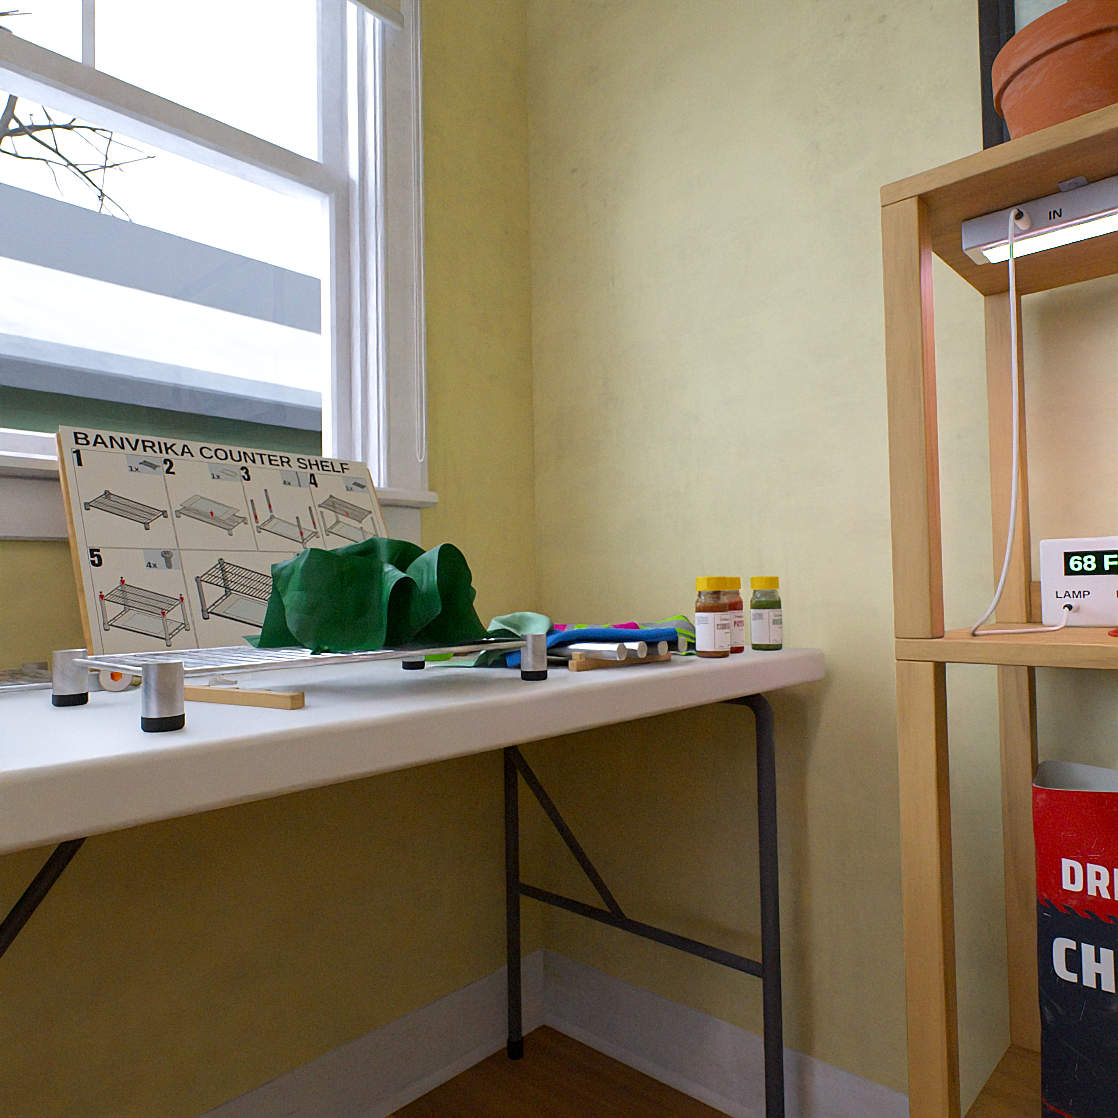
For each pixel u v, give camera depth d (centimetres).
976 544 104.5
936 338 108.2
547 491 157.6
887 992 111.7
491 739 67.1
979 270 90.2
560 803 154.3
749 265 127.7
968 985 104.6
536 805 157.3
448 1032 137.8
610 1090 132.8
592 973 147.4
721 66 131.6
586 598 150.3
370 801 129.7
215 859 111.2
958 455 106.2
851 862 115.4
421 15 140.5
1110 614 83.2
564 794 153.6
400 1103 129.4
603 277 148.4
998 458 97.1
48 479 96.9
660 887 138.1
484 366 151.3
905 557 72.7
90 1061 99.1
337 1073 122.2
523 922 153.6
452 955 140.8
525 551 157.5
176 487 100.9
